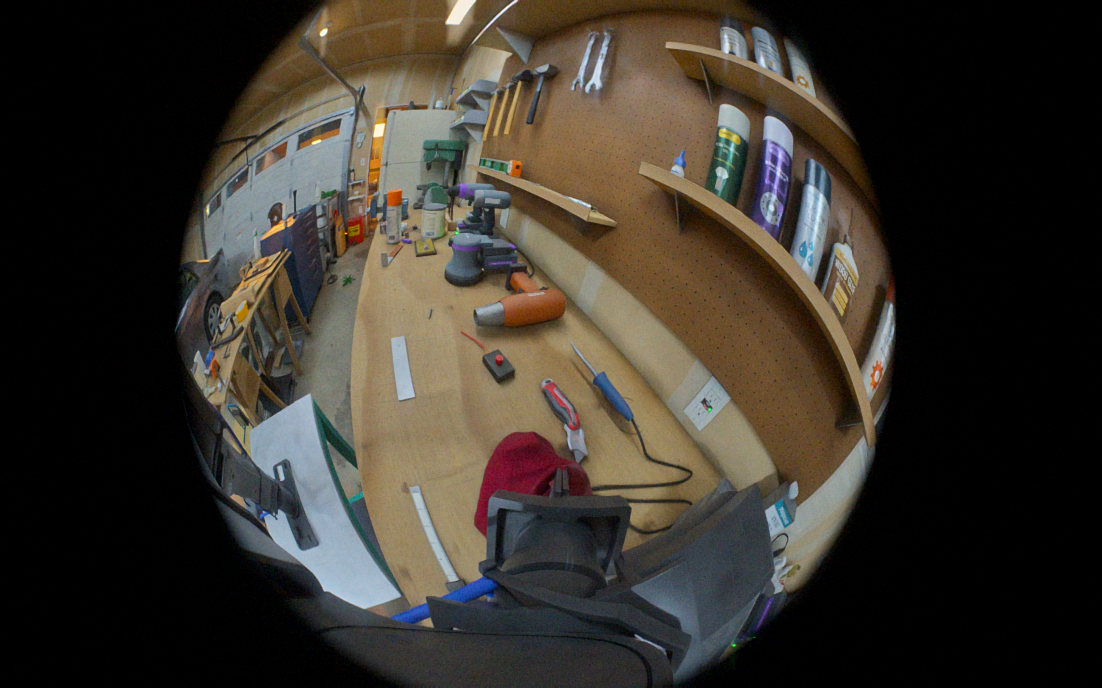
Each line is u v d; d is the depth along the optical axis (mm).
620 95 360
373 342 393
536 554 72
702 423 370
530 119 626
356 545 132
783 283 182
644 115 335
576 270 680
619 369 523
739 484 248
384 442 260
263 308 815
